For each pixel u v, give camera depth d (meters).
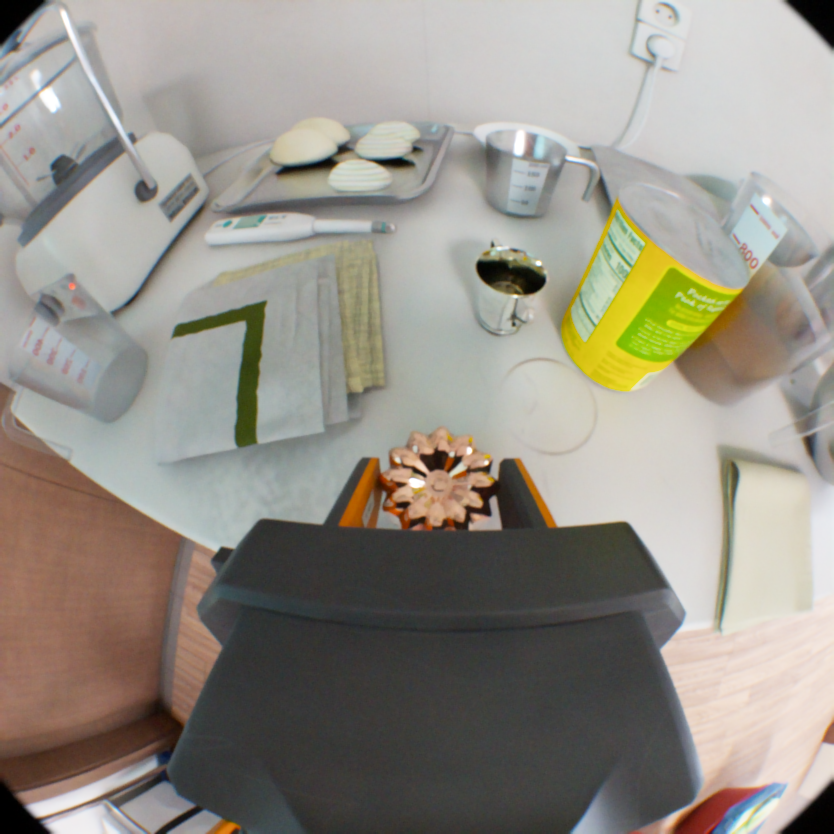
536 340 0.196
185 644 0.699
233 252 0.258
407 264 0.229
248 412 0.169
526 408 0.178
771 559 0.117
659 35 0.127
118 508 0.586
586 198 0.233
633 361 0.148
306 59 0.277
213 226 0.256
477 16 0.197
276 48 0.250
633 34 0.147
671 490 0.152
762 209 0.074
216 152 0.438
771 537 0.123
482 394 0.183
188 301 0.213
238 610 0.051
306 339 0.190
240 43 0.228
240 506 0.165
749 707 0.407
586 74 0.238
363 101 0.353
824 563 0.103
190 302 0.213
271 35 0.226
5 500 0.262
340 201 0.259
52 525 0.379
